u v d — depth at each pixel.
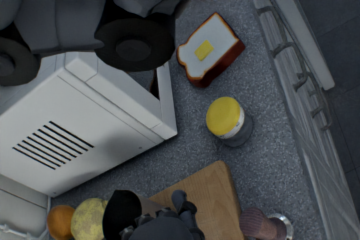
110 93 0.605
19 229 0.780
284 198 0.563
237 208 0.584
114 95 0.610
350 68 1.566
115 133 0.689
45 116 0.626
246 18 0.756
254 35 0.726
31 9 0.051
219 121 0.613
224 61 0.720
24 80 0.060
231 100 0.620
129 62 0.058
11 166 0.732
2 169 0.736
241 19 0.763
